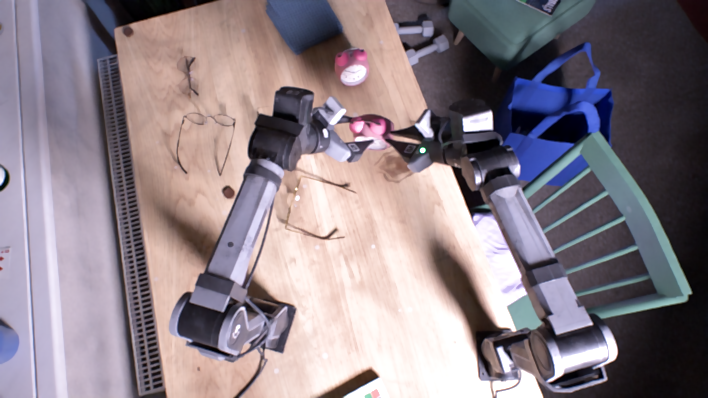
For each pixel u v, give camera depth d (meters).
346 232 1.082
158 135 1.189
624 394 1.626
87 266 1.103
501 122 1.768
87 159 1.253
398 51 1.241
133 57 1.272
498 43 1.771
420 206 1.095
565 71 2.063
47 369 0.833
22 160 0.977
